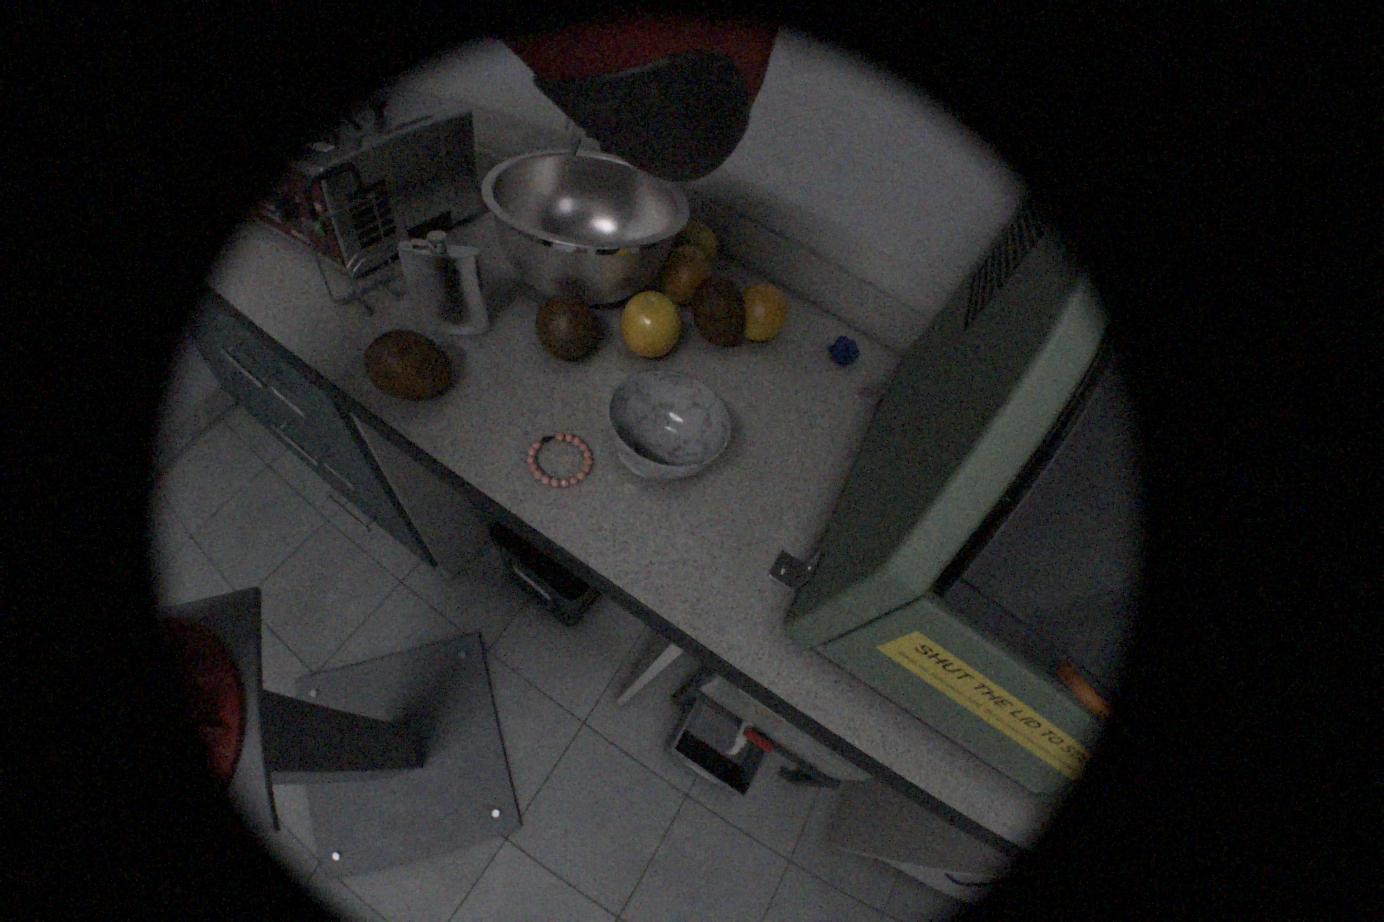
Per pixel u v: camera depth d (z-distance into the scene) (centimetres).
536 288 56.7
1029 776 35.2
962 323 40.1
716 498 49.2
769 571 46.0
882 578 28.6
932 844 78.3
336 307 53.3
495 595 127.1
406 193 54.1
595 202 64.4
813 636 38.9
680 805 109.6
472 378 51.3
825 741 41.0
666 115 15.8
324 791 94.5
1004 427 24.0
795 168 59.7
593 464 48.5
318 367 48.3
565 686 118.8
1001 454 24.3
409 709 107.6
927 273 60.1
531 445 48.2
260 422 125.9
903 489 32.5
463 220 66.8
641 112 15.5
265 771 33.7
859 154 53.9
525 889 94.6
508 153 80.0
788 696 40.1
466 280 48.1
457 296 49.6
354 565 123.4
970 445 25.3
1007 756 35.0
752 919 98.7
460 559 125.4
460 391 50.1
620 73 13.5
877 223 59.2
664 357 58.6
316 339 50.2
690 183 69.1
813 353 64.9
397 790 98.4
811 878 105.2
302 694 103.7
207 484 125.0
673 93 14.7
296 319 51.3
